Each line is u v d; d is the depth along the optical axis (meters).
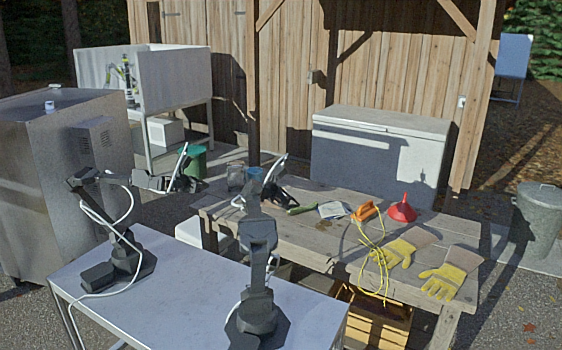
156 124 3.977
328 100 3.849
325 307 1.148
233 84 4.464
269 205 1.648
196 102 4.118
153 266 1.305
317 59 3.764
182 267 1.321
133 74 4.601
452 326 1.139
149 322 1.055
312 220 1.534
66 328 1.299
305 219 1.540
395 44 3.303
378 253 1.298
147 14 4.862
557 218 2.266
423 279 1.176
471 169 3.294
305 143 4.162
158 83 3.523
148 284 1.221
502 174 4.024
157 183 1.155
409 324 1.398
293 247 1.366
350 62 3.599
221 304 1.148
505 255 2.508
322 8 3.558
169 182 1.196
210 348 0.977
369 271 1.217
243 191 1.105
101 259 1.337
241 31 4.151
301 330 1.054
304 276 1.974
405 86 3.379
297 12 3.711
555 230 2.315
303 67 3.880
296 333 1.042
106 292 1.166
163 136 3.977
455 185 2.369
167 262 1.345
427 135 2.737
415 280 1.172
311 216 1.566
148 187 1.153
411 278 1.182
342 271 1.335
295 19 3.749
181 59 3.719
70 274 1.237
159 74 3.499
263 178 1.944
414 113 3.416
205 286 1.227
